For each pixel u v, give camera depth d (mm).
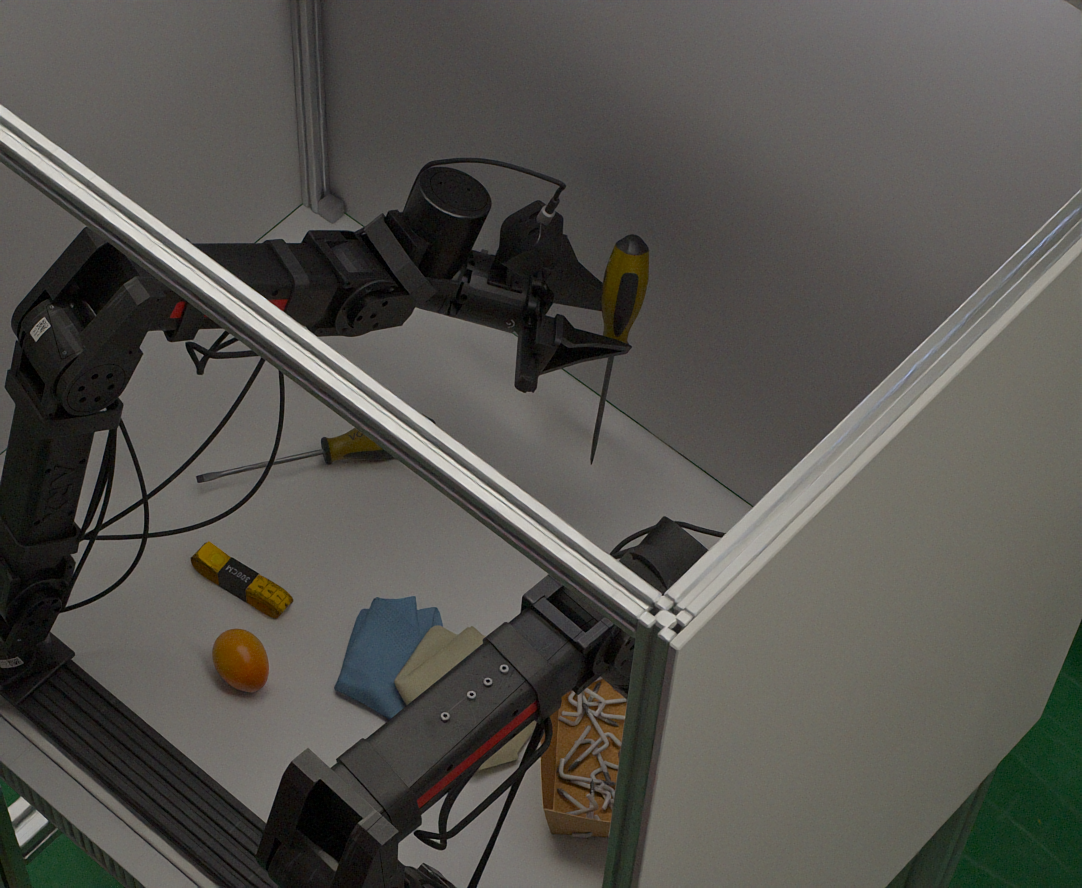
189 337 1935
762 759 1521
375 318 2030
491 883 2135
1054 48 1641
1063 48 1635
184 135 2232
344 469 2322
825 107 1848
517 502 1288
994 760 2160
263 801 2169
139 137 2180
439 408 2353
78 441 1964
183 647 2237
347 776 1664
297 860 1701
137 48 2095
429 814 2164
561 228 2025
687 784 1422
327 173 2423
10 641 2112
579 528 2294
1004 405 1440
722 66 1898
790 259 2008
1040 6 1623
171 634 2243
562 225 2027
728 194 2006
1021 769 3047
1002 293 1354
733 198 2005
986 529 1598
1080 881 2980
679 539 1790
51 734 2189
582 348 2116
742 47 1866
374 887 1677
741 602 1281
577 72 2033
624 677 1822
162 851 2148
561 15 1995
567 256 2099
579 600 1732
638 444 2336
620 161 2078
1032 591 1835
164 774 2158
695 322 2165
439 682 1701
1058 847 3000
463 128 2208
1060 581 1893
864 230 1916
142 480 1999
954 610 1673
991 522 1597
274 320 1339
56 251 2194
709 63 1907
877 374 2032
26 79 2007
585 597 1279
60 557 2076
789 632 1388
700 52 1905
